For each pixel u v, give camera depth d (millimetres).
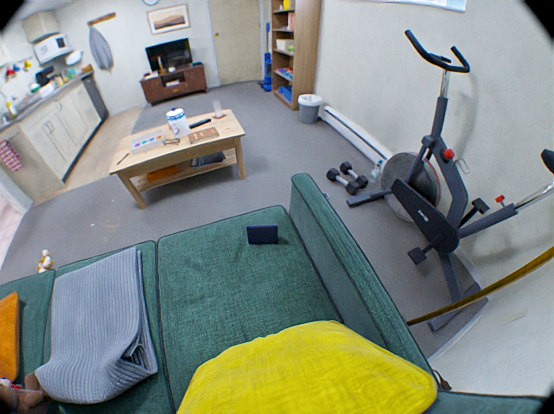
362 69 1450
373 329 424
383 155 1595
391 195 1255
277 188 1524
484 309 815
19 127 996
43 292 561
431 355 758
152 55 2406
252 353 367
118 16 1842
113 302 546
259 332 536
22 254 1094
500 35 449
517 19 326
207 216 1357
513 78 498
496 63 542
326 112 2106
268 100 2745
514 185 668
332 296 630
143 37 2255
